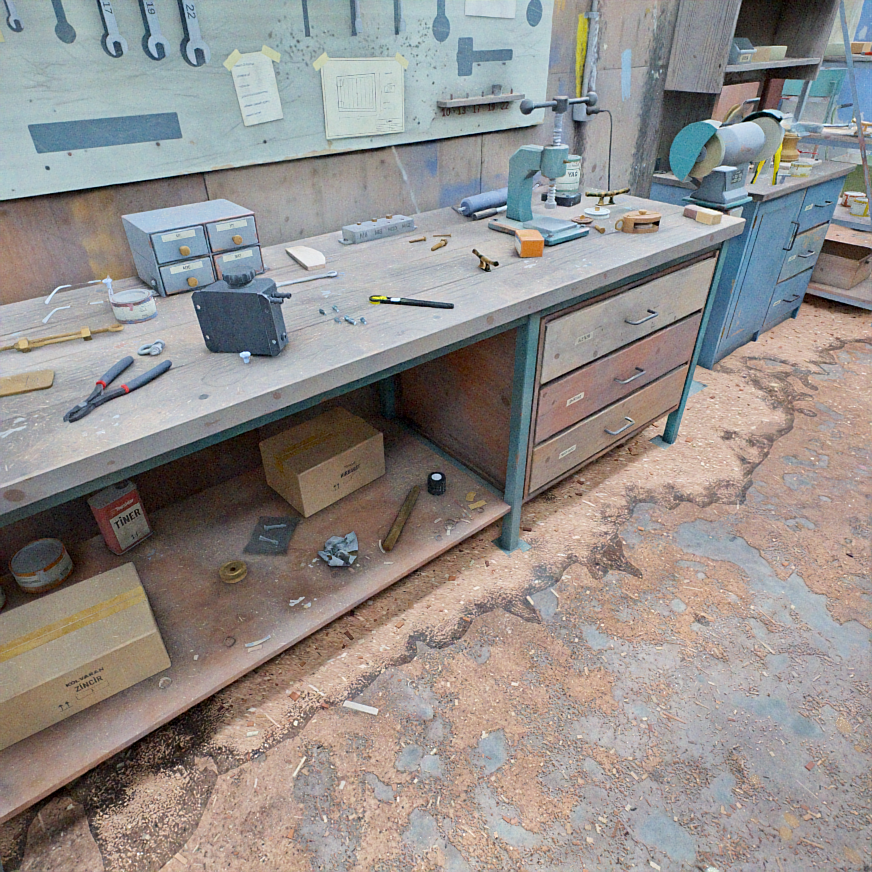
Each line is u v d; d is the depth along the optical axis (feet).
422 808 4.098
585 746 4.436
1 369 3.513
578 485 6.881
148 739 4.516
